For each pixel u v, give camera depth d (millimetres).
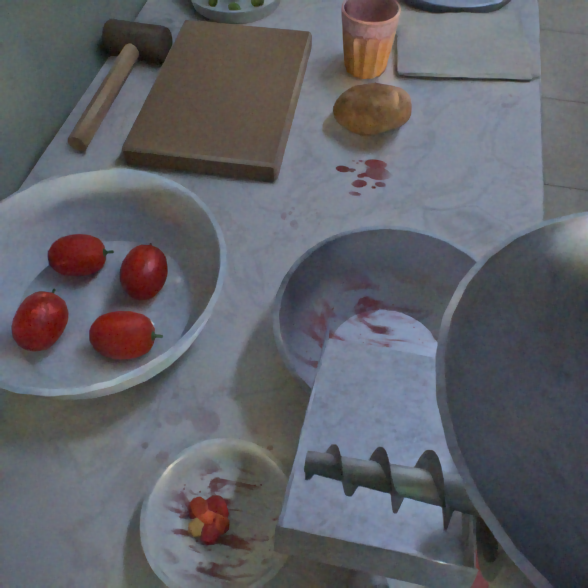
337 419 425
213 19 947
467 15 936
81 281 650
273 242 687
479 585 472
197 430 555
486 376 234
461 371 227
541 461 233
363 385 452
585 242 256
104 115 801
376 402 440
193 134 750
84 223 675
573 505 229
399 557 322
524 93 849
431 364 474
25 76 723
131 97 840
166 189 644
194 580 469
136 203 672
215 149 734
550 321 257
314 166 761
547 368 254
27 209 641
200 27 889
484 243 688
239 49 857
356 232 591
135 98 839
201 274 636
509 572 281
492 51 895
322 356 457
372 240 603
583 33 2498
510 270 249
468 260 577
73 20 802
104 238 682
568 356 260
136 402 571
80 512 512
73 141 763
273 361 598
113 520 508
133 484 526
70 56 810
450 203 724
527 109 828
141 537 466
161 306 632
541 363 253
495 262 237
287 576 483
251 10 926
